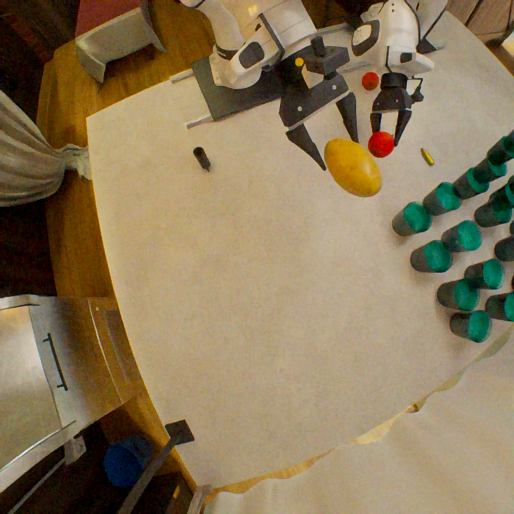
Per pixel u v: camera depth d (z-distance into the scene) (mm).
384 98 537
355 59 861
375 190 318
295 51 278
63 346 690
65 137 1718
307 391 526
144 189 697
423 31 515
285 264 626
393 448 418
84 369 730
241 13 261
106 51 1634
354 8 2036
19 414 456
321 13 2145
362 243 641
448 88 822
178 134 757
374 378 532
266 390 528
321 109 335
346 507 296
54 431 479
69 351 706
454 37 936
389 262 623
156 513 724
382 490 302
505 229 645
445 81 834
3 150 971
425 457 331
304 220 663
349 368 542
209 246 642
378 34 505
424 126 762
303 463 1034
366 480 333
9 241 1070
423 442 365
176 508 765
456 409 401
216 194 689
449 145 739
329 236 648
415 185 693
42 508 706
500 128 768
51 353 613
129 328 572
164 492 819
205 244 644
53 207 1523
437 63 867
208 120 768
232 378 537
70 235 1456
